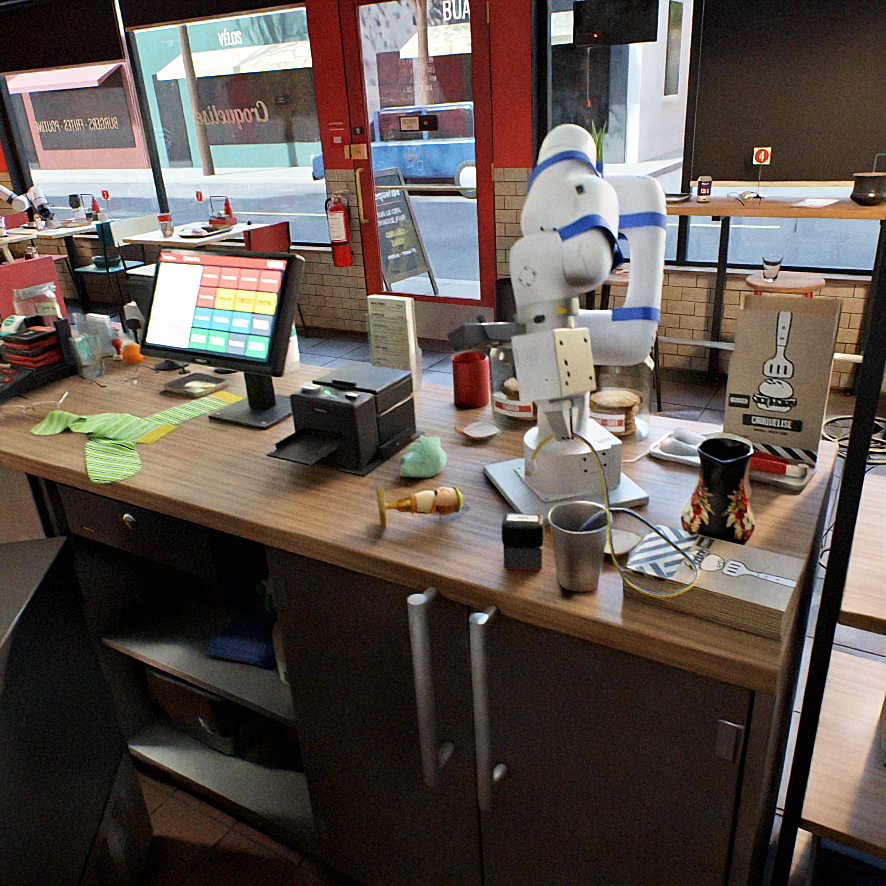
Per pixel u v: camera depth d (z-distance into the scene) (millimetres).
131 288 1876
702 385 4149
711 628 922
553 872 1202
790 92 3657
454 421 1549
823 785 1230
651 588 961
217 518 1268
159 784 1898
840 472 3168
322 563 1196
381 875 1464
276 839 1737
